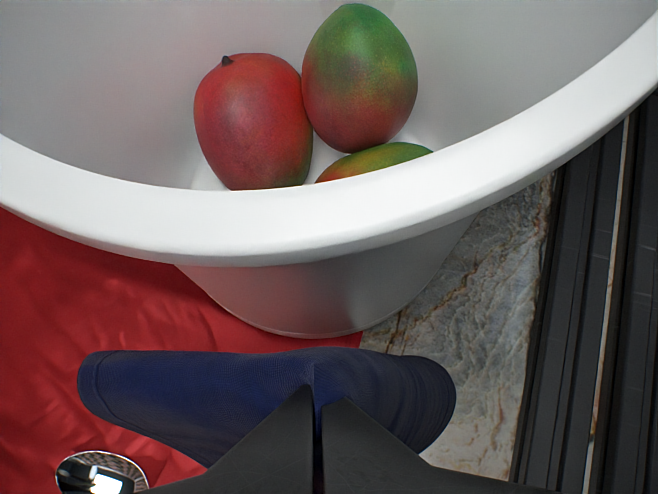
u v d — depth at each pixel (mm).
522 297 452
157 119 412
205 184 488
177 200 142
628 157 487
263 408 138
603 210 435
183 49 405
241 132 396
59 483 389
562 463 370
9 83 236
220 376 146
